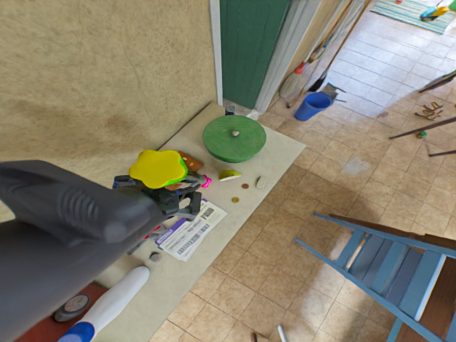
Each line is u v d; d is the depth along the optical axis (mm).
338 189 1268
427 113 1486
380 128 1446
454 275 505
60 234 67
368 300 1056
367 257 727
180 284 333
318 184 1275
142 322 312
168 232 357
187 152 418
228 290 1047
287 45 794
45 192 59
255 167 413
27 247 61
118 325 310
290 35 738
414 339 476
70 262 67
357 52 1716
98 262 79
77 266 69
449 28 1877
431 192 1287
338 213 1215
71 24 145
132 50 202
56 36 143
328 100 1227
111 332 306
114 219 59
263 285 1061
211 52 321
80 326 192
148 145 379
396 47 1756
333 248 1141
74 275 68
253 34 791
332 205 1230
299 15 652
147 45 212
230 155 349
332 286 1073
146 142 364
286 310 1025
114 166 335
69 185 65
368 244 744
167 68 264
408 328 501
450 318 430
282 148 431
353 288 1074
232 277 1069
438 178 1324
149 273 330
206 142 357
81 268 71
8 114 155
